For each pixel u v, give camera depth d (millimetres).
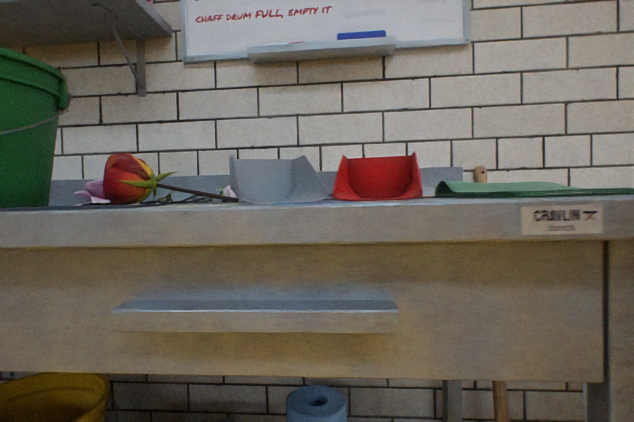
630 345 369
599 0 979
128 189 551
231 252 408
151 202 798
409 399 1057
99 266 423
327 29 1035
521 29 1000
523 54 1001
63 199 1106
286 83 1063
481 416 1039
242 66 1074
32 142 621
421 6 1010
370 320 362
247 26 1056
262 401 1097
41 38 1074
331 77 1051
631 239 331
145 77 1098
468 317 386
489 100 1013
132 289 420
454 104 1021
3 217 386
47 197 682
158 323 383
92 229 377
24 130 605
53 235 381
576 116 993
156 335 419
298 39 1044
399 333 393
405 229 347
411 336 392
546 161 1003
